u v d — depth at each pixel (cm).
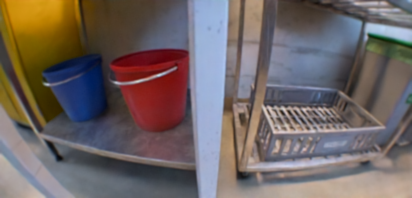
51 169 50.6
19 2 33.6
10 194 32.4
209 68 15.4
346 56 74.5
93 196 45.0
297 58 79.8
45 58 55.1
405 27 32.4
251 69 86.0
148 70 38.4
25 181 40.4
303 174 56.7
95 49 84.6
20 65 41.3
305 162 49.2
